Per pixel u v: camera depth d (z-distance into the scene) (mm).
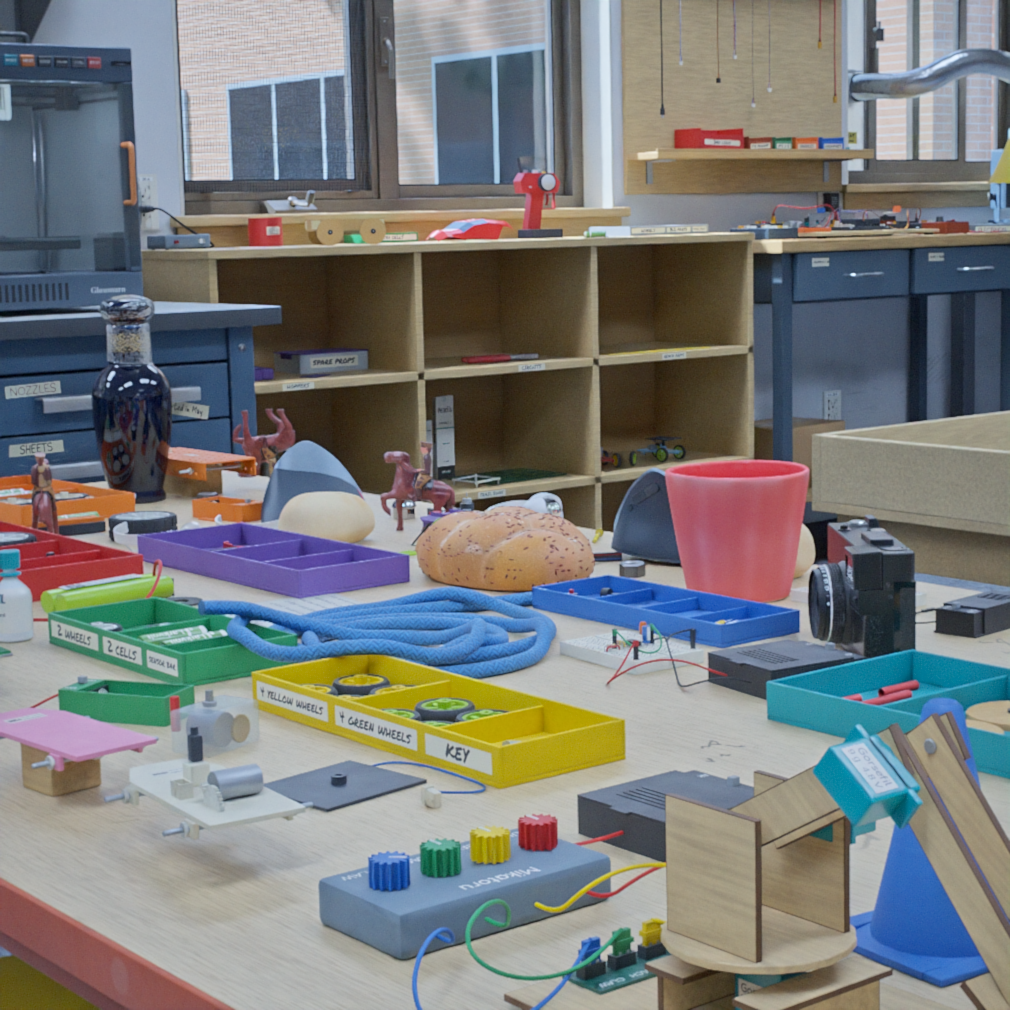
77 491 2127
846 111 5532
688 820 696
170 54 4257
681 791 948
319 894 832
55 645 1410
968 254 5312
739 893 680
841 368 5617
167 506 2100
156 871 909
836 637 1309
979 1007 607
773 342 4962
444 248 4311
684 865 700
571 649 1331
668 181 5135
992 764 1030
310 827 970
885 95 5550
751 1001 675
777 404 4973
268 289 4448
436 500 1874
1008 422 3306
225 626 1386
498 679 1273
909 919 778
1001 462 2775
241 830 968
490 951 800
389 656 1244
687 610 1462
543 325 4727
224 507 1983
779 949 690
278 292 4464
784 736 1118
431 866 829
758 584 1491
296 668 1227
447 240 4732
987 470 2796
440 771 1063
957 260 5287
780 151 5212
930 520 2885
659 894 862
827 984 688
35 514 1839
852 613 1298
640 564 1617
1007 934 607
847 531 1343
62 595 1509
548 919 835
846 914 703
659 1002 711
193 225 4295
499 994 755
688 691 1229
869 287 5089
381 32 4693
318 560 1659
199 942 818
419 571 1673
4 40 4029
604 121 5035
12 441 3417
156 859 927
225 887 885
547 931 821
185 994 771
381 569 1605
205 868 912
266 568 1593
